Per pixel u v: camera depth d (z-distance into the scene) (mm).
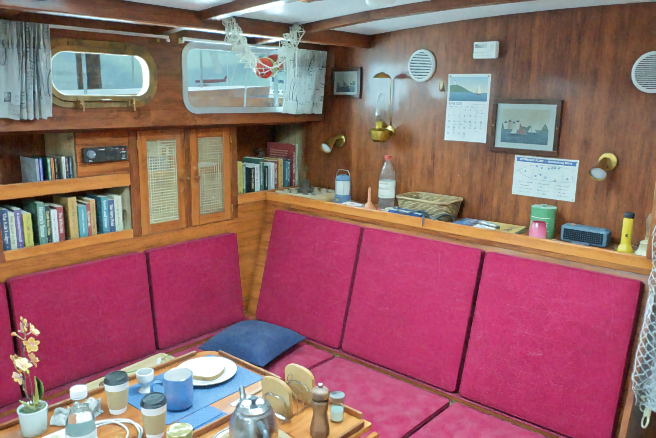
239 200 3030
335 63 3134
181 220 2776
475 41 2600
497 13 2461
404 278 2502
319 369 2534
